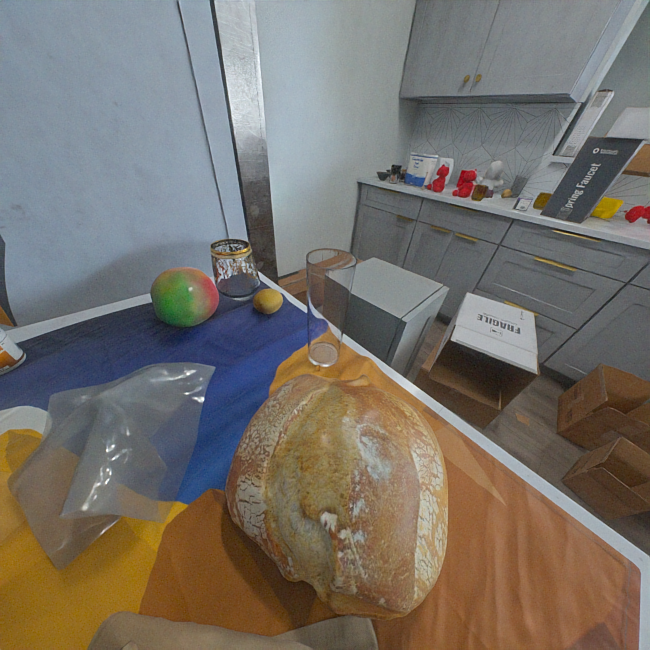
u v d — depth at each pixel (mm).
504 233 1424
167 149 376
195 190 429
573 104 1420
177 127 370
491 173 1641
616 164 1056
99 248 385
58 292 380
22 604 164
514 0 1243
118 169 352
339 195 1946
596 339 1323
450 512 223
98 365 324
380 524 142
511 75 1356
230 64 405
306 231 1918
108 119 321
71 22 268
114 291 429
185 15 315
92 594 169
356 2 1306
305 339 381
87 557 184
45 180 313
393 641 163
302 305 471
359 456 159
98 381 305
